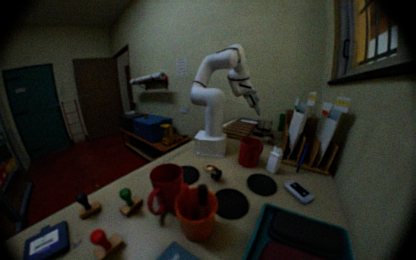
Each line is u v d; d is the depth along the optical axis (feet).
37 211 2.391
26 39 3.087
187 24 3.839
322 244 0.453
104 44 7.858
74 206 0.800
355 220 0.581
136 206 0.905
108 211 0.840
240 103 3.862
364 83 0.766
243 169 1.452
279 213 0.716
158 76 4.561
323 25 1.773
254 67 3.214
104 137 9.518
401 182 0.284
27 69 3.855
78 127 8.051
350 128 1.027
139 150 6.599
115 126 10.189
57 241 0.452
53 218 0.623
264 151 1.860
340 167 1.101
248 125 2.874
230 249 0.640
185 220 0.587
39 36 3.725
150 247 0.634
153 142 5.014
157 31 4.763
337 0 1.054
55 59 5.255
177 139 5.452
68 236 0.547
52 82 5.587
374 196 0.477
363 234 0.438
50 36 4.340
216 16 3.175
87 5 4.083
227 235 0.734
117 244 0.574
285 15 2.176
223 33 3.304
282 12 2.179
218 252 0.626
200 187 0.644
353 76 0.915
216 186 1.200
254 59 3.126
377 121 0.586
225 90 4.007
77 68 6.494
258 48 2.940
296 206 0.889
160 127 5.142
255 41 2.905
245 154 1.431
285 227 0.612
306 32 2.084
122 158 6.465
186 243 0.683
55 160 5.635
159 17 4.405
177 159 1.671
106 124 9.534
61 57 5.558
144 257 0.568
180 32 4.135
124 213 0.802
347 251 0.391
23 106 4.218
